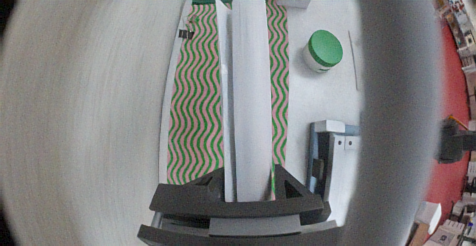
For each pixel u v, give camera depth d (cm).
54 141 6.5
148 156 24.4
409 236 51.9
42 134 5.1
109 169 14.4
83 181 9.8
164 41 25.9
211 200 8.1
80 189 9.2
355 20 31.3
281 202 6.7
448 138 13.7
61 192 6.5
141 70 20.4
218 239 5.5
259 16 10.6
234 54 11.4
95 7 8.5
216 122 28.1
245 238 5.5
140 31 18.0
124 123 17.7
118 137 16.4
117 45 14.0
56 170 6.4
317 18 30.6
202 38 29.2
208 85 28.6
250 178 11.4
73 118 8.9
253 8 10.4
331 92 29.3
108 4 10.2
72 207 7.5
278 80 29.0
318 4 31.1
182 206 6.9
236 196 13.9
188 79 28.5
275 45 29.5
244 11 10.4
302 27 30.3
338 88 29.5
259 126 11.1
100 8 9.2
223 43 12.1
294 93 29.0
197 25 29.4
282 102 28.7
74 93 8.8
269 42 29.5
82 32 8.0
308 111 28.9
